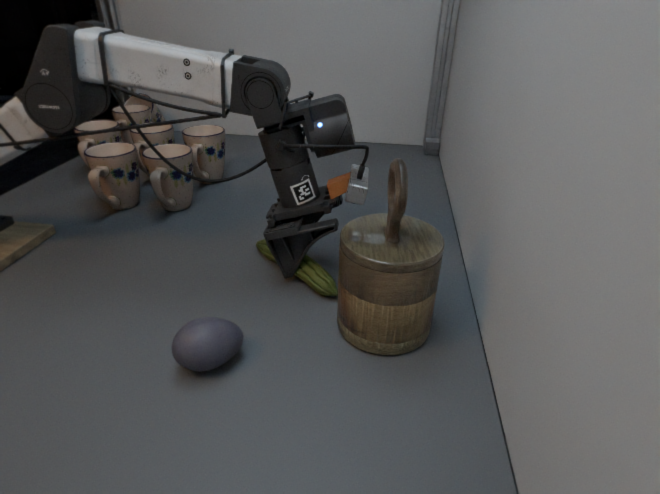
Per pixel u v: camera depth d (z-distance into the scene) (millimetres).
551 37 395
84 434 422
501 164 527
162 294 615
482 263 579
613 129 272
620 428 238
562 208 338
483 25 712
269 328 558
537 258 382
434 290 499
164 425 432
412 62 1124
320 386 478
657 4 238
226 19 1133
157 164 770
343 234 501
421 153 1171
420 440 423
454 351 528
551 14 400
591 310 280
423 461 404
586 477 269
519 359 405
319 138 546
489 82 631
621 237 252
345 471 394
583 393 281
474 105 729
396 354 516
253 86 506
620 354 243
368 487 382
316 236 586
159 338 538
